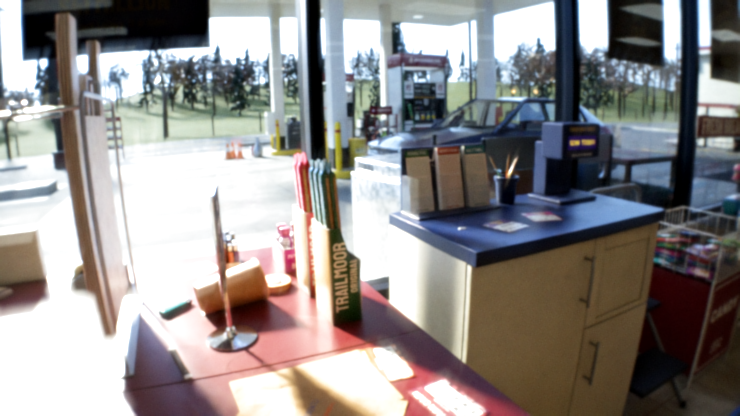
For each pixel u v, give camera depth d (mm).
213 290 827
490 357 1102
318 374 641
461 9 14165
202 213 5831
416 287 1266
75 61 561
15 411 507
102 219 693
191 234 4822
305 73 1344
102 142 761
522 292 1101
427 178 1357
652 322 1815
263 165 10698
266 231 4874
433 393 586
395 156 2958
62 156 12918
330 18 7879
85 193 581
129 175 10088
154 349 707
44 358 645
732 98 13507
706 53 13976
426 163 1355
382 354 694
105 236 702
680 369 1596
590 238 1148
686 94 2275
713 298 1687
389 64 8865
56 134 12791
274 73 12514
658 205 2487
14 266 972
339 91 8231
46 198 7481
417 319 1280
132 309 851
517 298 1097
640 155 2458
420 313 1260
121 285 799
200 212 5894
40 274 1004
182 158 13457
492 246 1022
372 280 1662
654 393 1790
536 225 1181
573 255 1158
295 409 557
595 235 1155
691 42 2180
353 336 757
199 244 4444
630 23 1957
